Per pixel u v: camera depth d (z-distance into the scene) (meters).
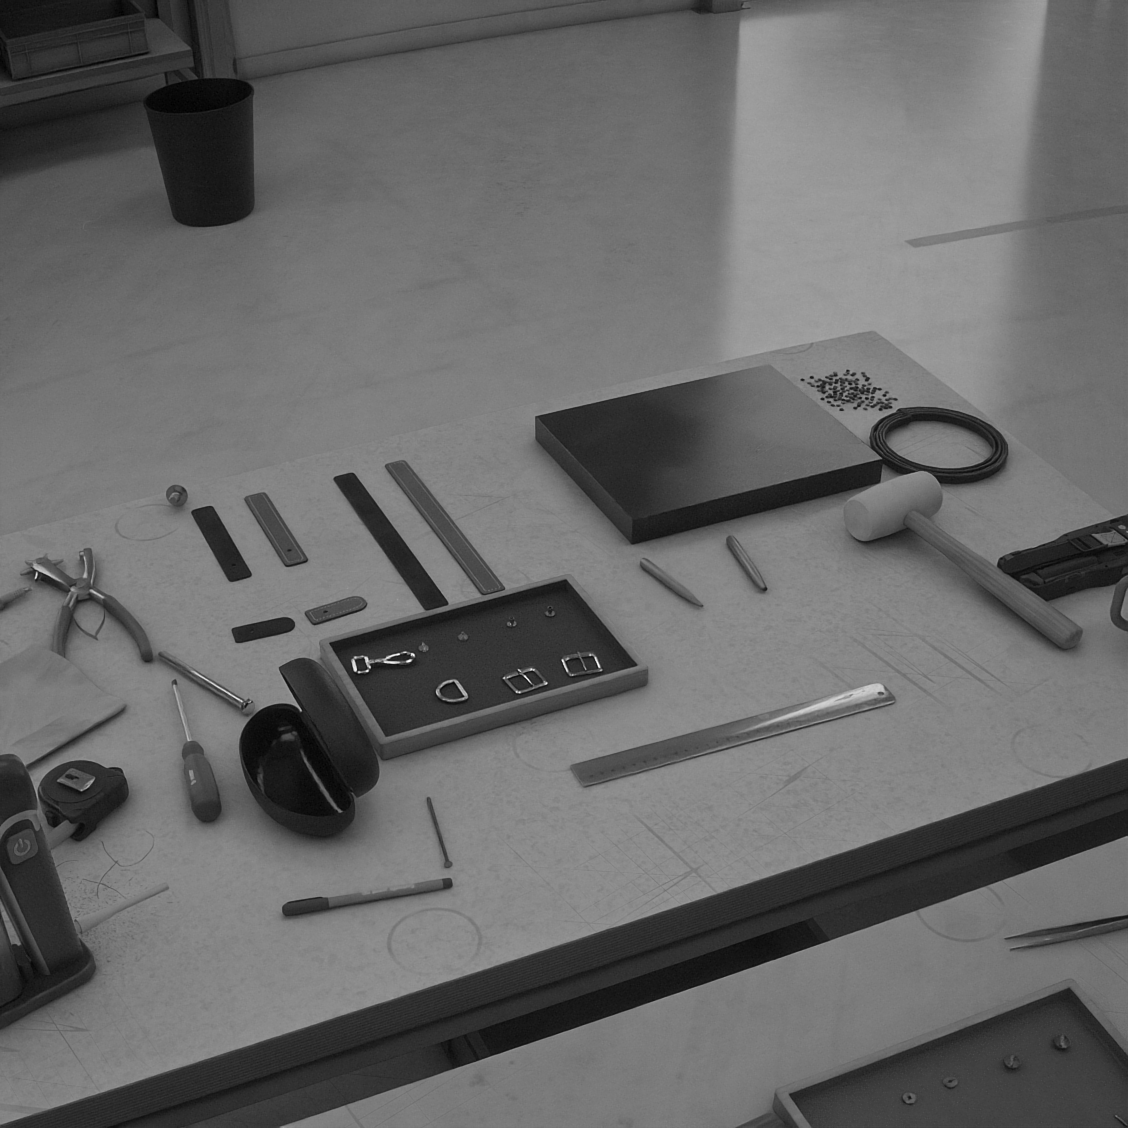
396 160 4.489
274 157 4.565
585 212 4.155
